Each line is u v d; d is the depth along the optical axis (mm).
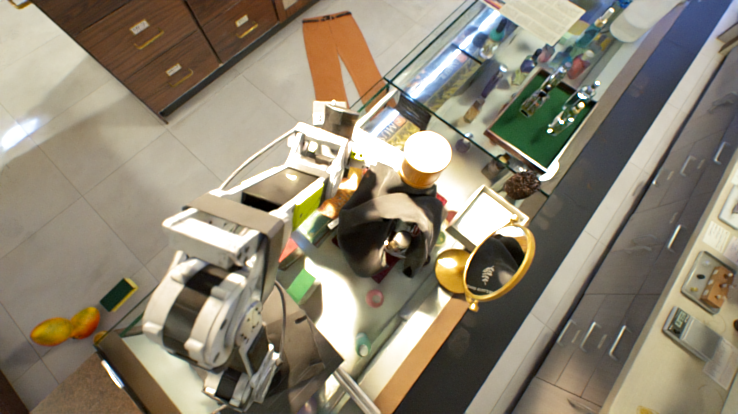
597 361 1077
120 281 1410
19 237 1510
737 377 903
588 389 1026
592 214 1605
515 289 1470
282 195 308
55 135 1701
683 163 1490
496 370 1357
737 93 1518
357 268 614
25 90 1796
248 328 257
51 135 1701
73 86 1812
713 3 2143
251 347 314
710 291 967
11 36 1928
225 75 1860
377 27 2013
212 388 381
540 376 1262
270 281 276
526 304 1449
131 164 1652
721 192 1109
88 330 1310
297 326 566
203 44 1562
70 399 553
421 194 611
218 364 242
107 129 1721
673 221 1261
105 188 1604
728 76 1724
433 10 2074
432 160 510
